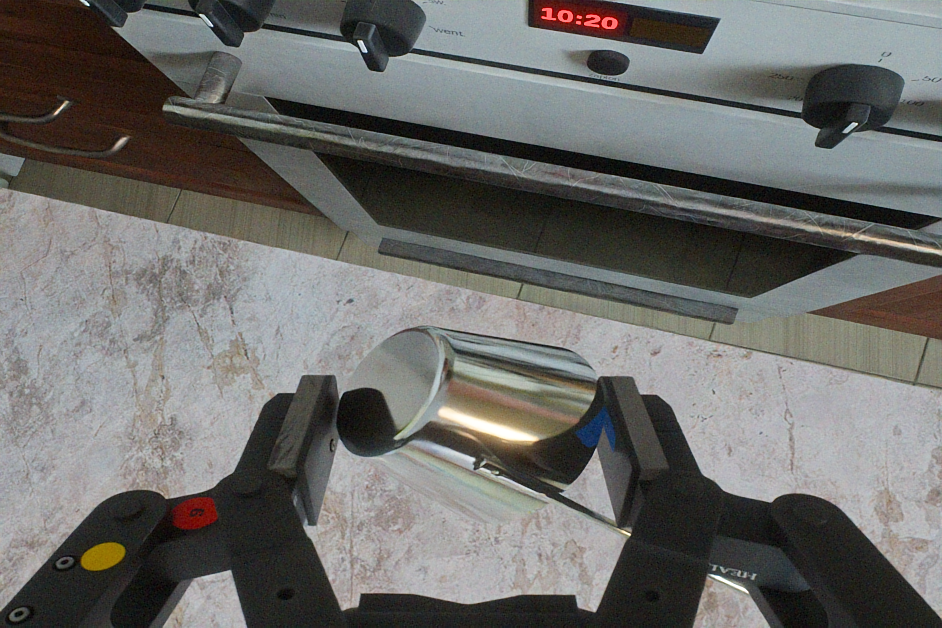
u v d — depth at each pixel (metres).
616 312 1.143
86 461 0.266
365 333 0.264
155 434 0.265
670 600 0.098
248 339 0.267
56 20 0.533
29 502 0.265
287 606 0.097
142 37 0.446
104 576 0.107
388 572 0.250
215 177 0.985
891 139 0.363
